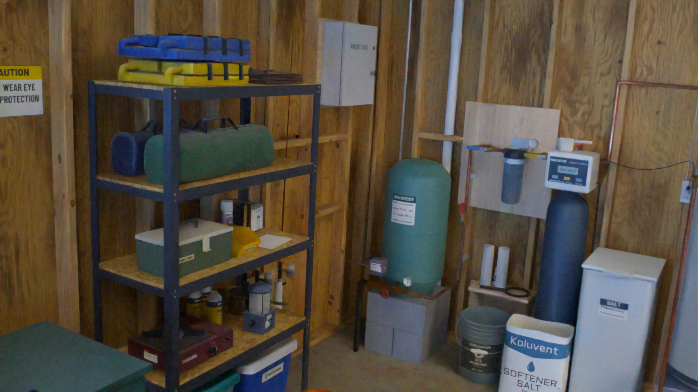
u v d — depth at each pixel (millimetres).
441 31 4183
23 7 2314
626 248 3798
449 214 4345
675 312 3013
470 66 4120
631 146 3702
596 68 3736
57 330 2157
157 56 2388
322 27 3738
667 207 3650
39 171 2475
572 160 3473
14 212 2411
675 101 3548
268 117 3472
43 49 2409
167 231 2379
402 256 3966
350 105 3835
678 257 3576
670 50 3523
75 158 2604
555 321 3673
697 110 3421
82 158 2632
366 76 3938
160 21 2864
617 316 3347
